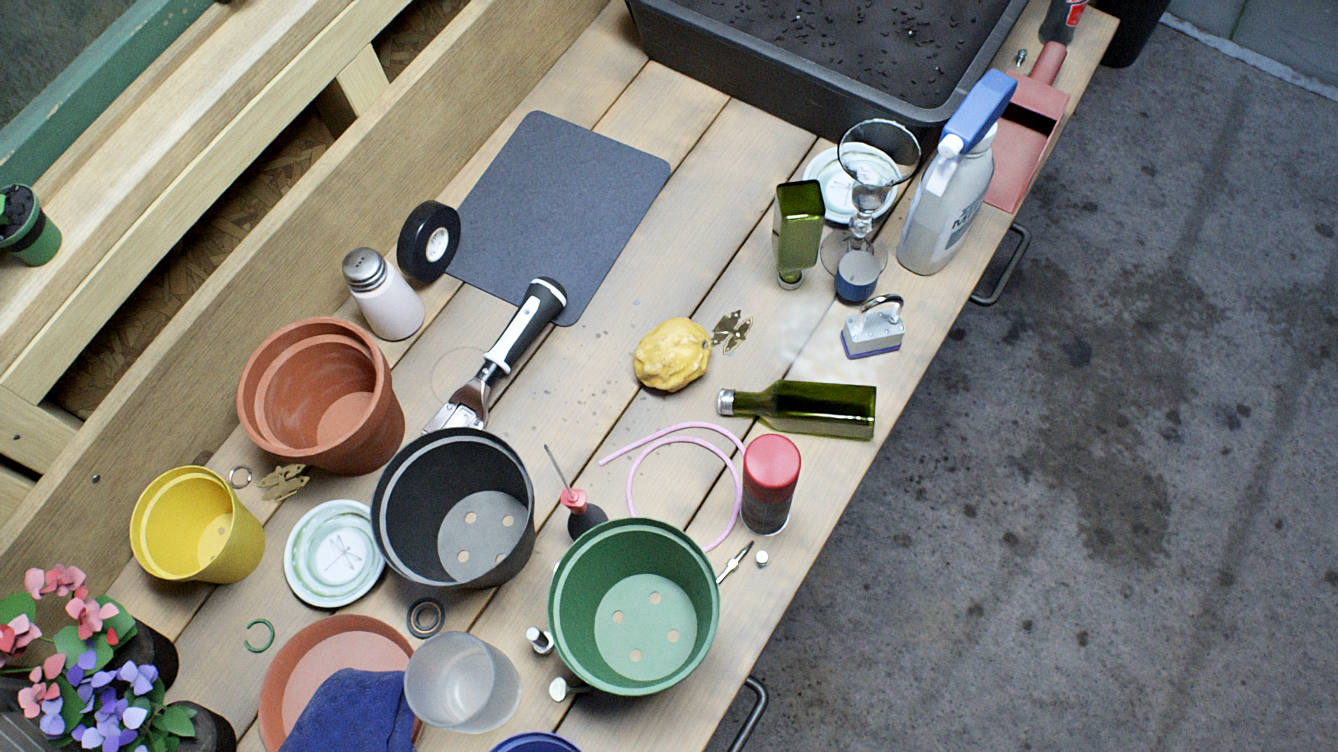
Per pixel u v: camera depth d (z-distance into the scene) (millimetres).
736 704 1520
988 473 1663
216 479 764
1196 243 1842
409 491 750
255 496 837
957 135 696
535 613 773
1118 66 2047
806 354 861
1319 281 1784
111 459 737
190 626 786
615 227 934
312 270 854
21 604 618
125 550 803
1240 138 1952
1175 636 1510
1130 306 1790
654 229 935
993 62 1001
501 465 765
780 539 786
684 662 743
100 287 669
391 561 692
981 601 1565
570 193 957
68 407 782
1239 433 1658
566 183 963
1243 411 1676
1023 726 1470
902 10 918
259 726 745
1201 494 1614
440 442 741
